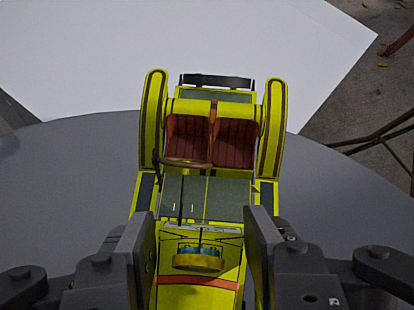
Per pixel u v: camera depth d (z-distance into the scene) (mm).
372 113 1205
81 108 405
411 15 1415
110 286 71
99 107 408
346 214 318
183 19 470
